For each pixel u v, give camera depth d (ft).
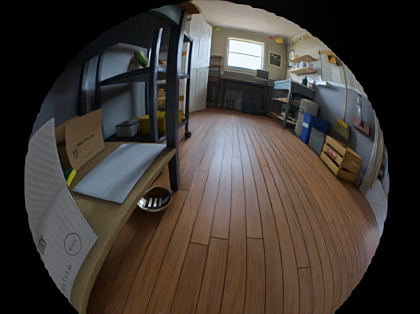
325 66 2.925
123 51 1.682
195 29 4.031
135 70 1.429
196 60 5.676
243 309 0.831
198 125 5.025
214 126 5.049
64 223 0.375
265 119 8.134
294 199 2.023
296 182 2.432
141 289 0.905
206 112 7.729
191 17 3.075
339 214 1.722
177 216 1.652
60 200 0.358
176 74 1.116
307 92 4.958
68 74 0.676
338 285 0.722
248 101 8.722
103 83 1.523
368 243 0.978
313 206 1.897
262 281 1.043
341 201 2.015
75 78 0.944
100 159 1.344
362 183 2.303
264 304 0.842
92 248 0.551
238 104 10.107
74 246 0.420
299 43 4.064
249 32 6.177
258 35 6.221
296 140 5.038
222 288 1.005
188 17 3.080
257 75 8.321
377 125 0.934
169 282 1.014
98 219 0.719
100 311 0.538
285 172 2.702
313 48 2.905
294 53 5.528
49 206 0.286
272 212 1.786
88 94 1.484
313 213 1.769
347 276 0.750
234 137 4.155
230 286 1.020
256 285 1.015
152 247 1.284
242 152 3.278
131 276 0.986
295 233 1.493
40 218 0.214
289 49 6.002
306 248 1.300
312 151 4.239
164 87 7.417
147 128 2.514
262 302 0.862
